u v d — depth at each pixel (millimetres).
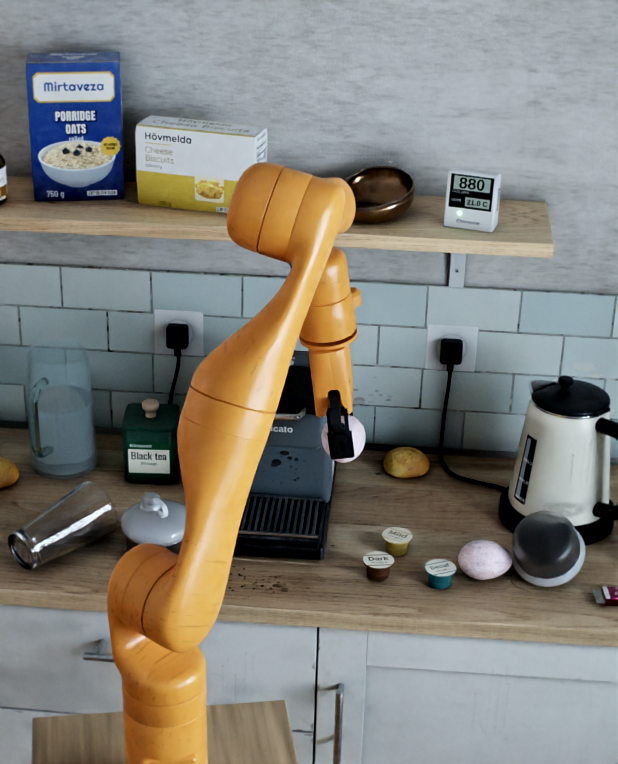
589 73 2133
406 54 2144
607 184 2209
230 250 2314
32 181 2263
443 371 2372
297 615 2023
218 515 1445
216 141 2095
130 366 2418
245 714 1767
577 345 2329
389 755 2155
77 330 2396
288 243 1409
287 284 1418
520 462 2190
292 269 1418
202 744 1574
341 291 1785
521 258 2277
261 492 2209
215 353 1443
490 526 2228
